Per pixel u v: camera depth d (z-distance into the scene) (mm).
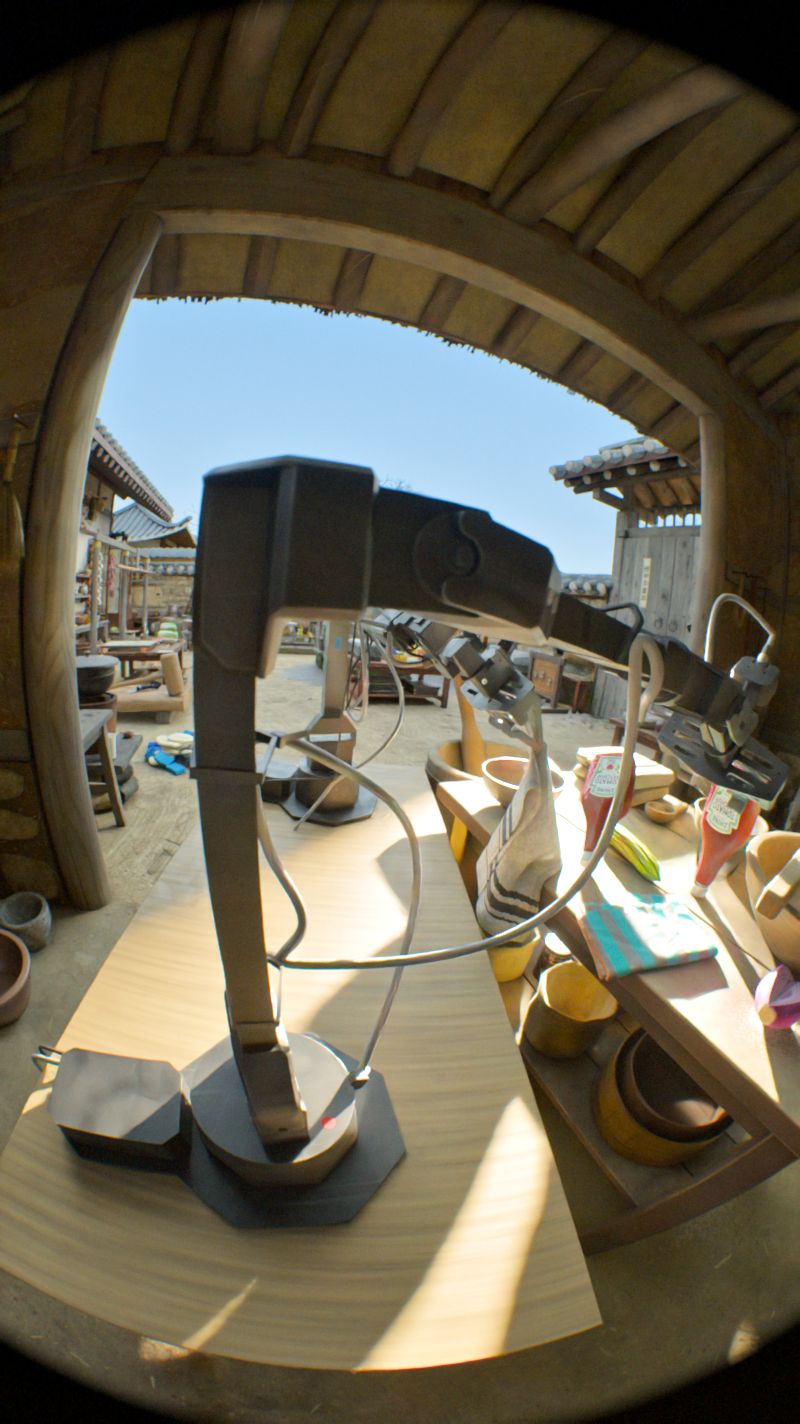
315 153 497
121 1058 230
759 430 1442
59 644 841
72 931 916
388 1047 344
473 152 511
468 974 452
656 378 1214
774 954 332
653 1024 351
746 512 1526
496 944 251
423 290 1248
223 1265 99
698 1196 166
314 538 95
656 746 2081
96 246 465
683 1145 307
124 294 591
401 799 925
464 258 803
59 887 982
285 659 6308
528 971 861
